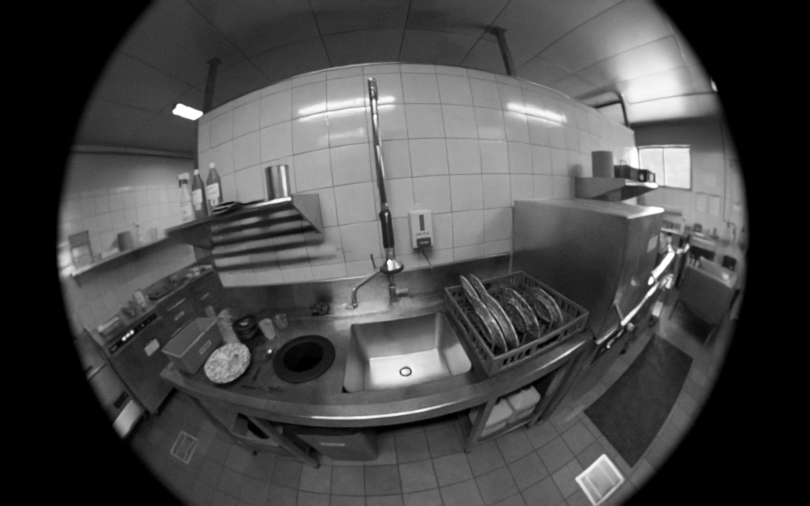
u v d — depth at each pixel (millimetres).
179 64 415
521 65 1238
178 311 1120
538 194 1097
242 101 731
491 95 916
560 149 1048
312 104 817
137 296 643
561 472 332
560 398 594
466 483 486
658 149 1324
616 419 422
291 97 788
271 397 437
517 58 1140
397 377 803
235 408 355
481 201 1055
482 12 677
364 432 629
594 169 940
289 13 543
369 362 910
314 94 804
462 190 1027
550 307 575
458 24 835
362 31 884
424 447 772
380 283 1051
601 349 486
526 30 749
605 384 727
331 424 397
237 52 665
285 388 488
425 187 998
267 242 947
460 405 433
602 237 484
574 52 785
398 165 955
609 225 448
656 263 714
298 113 817
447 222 1056
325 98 819
